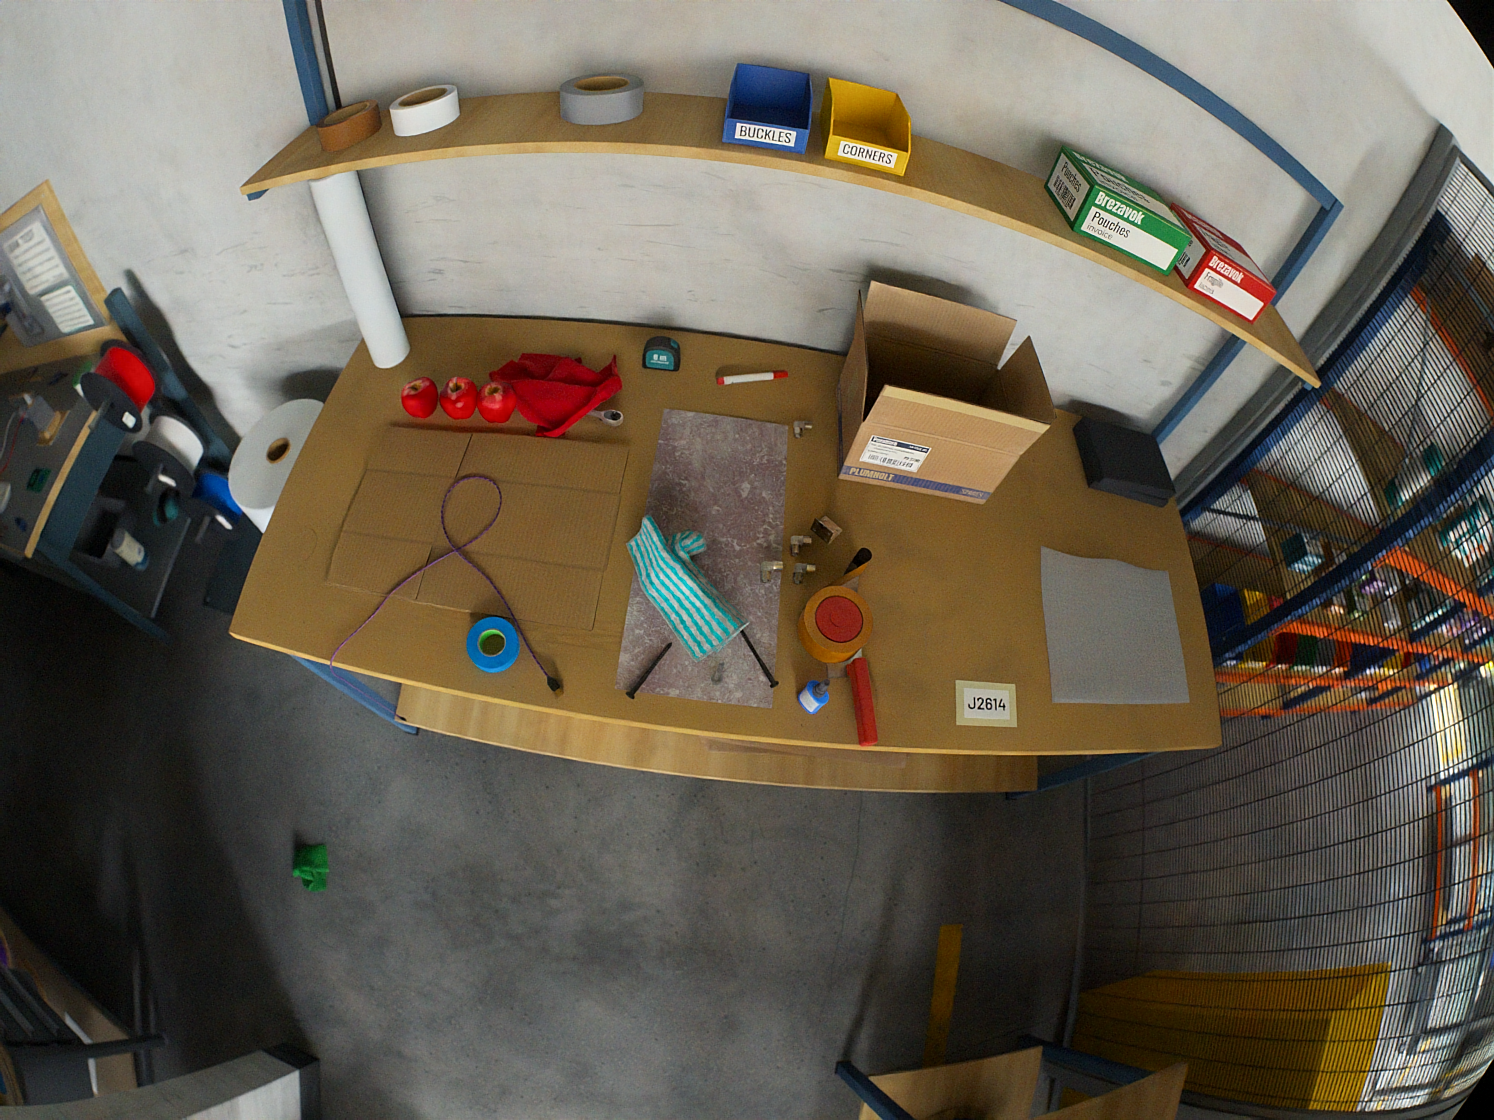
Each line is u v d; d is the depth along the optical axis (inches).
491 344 46.70
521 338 47.17
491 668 34.09
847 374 42.87
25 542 33.90
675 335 48.39
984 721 35.79
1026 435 35.18
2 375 45.47
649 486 41.36
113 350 37.05
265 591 35.25
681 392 45.52
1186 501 53.69
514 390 41.79
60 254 30.71
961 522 42.49
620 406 44.45
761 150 24.92
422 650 34.89
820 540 40.71
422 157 24.51
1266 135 18.51
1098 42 19.20
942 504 43.04
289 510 38.28
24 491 36.55
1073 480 45.81
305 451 40.73
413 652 34.76
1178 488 54.29
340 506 38.81
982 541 41.93
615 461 41.82
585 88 25.75
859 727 34.06
